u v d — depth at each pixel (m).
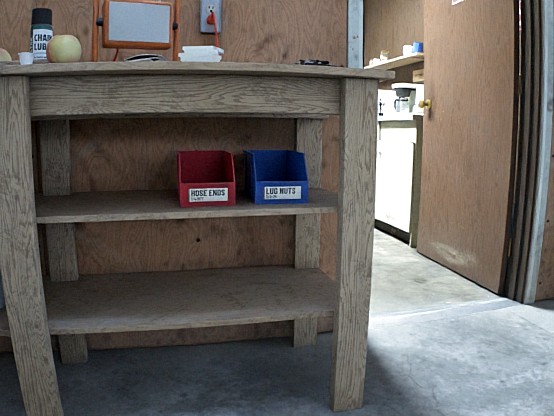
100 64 0.905
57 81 0.949
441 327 1.781
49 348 1.019
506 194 2.033
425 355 1.550
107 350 1.558
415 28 3.782
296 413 1.222
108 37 1.069
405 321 1.846
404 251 2.974
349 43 1.571
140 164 1.474
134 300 1.255
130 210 1.086
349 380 1.215
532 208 1.921
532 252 1.939
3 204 0.928
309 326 1.631
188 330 1.609
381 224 3.644
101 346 1.541
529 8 1.810
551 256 1.978
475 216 2.287
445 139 2.548
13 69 0.861
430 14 2.604
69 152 1.357
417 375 1.415
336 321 1.189
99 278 1.434
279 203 1.199
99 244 1.483
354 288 1.169
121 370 1.425
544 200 1.906
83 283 1.379
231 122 1.524
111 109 0.990
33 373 1.004
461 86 2.353
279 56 1.524
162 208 1.118
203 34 1.451
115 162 1.453
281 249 1.642
